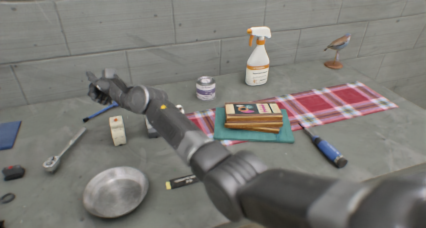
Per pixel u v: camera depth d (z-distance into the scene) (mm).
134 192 706
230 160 480
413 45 1629
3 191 721
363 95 1110
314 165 799
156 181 748
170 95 1107
